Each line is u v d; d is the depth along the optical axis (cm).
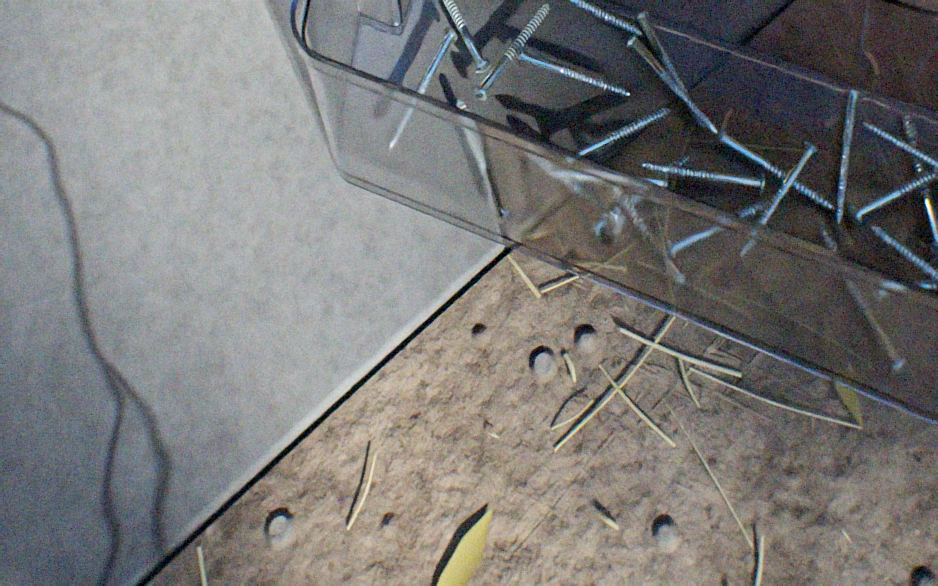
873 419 43.6
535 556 41.7
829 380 44.2
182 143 48.4
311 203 47.2
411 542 41.9
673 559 41.6
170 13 51.1
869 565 41.5
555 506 42.3
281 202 47.3
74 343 45.0
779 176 46.1
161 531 42.1
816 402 43.9
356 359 44.5
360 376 44.5
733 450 43.1
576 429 43.4
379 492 42.6
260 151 48.2
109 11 51.2
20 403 44.1
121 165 48.1
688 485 42.6
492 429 43.5
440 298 45.6
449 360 44.6
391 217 46.9
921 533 42.0
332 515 42.3
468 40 48.7
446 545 41.8
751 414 43.7
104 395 44.2
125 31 50.7
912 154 45.2
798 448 43.2
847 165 46.2
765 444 43.2
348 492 42.7
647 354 44.5
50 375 44.5
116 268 46.2
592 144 46.6
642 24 49.0
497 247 46.5
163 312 45.4
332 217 47.0
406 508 42.4
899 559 41.6
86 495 42.7
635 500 42.4
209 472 42.9
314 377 44.3
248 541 42.0
